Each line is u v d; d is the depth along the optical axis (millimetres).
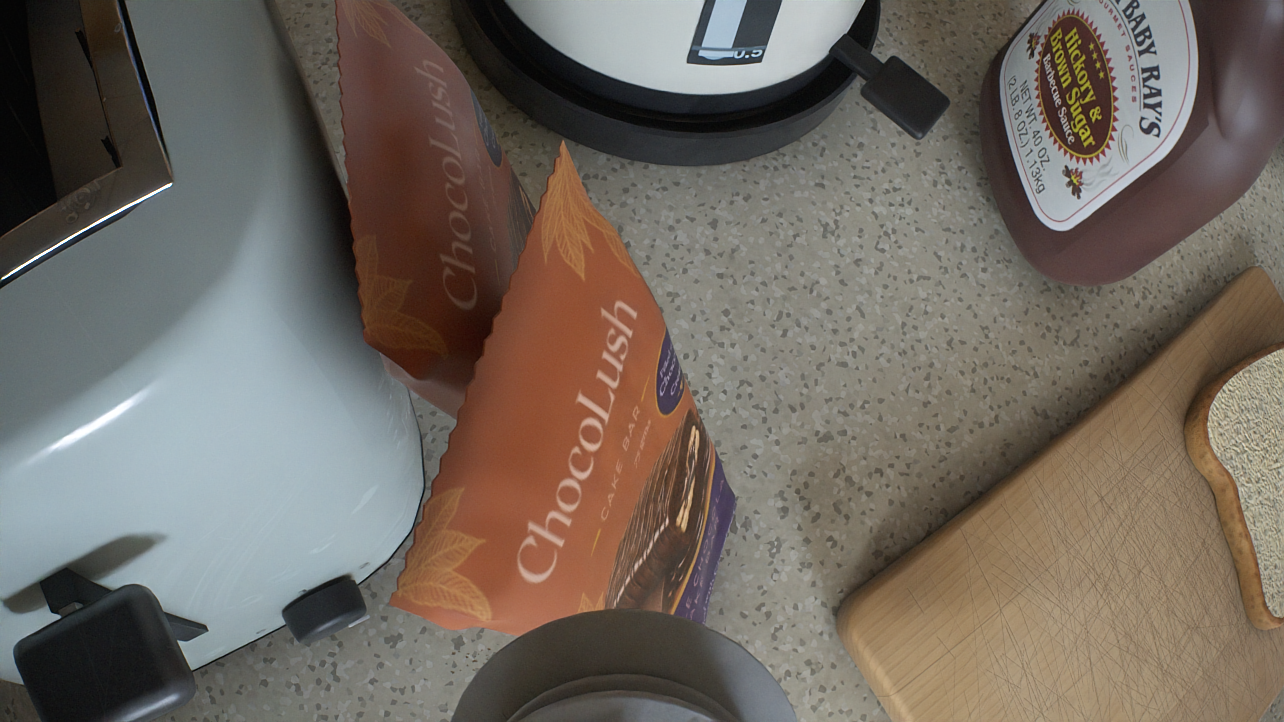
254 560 192
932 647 304
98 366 121
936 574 313
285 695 282
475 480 144
